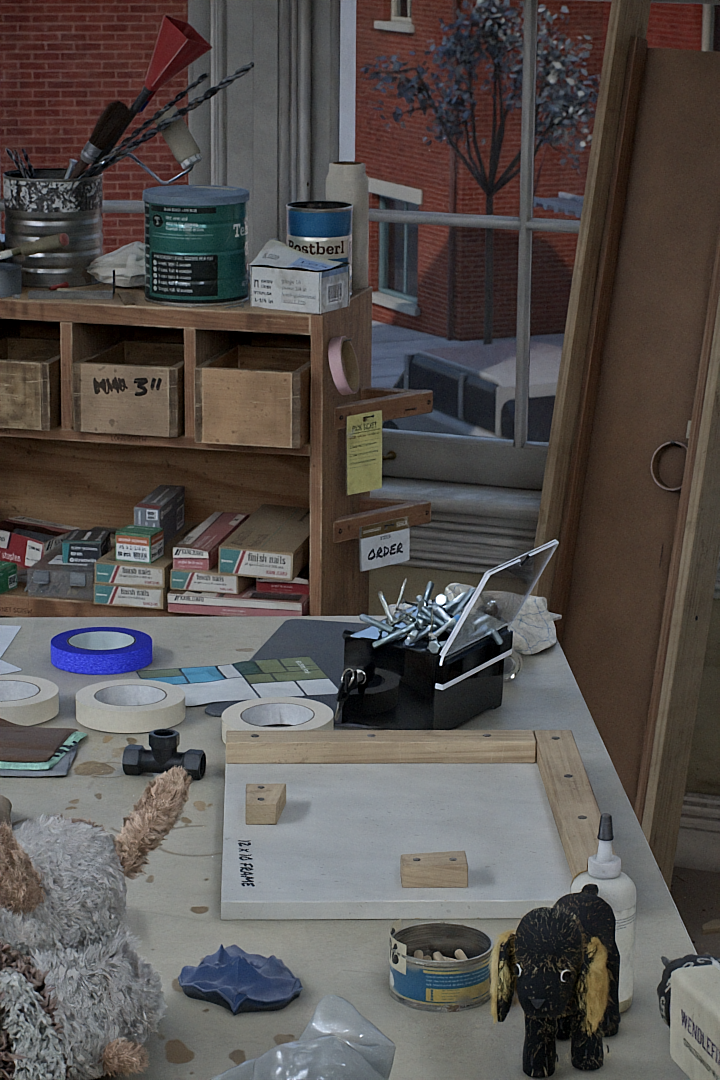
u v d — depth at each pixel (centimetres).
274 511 446.0
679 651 457.0
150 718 296.8
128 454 456.0
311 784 275.8
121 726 296.4
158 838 210.8
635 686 470.9
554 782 269.8
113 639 326.8
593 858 225.2
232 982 228.3
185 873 256.4
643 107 472.5
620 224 474.0
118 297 426.0
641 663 470.3
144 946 239.1
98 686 304.9
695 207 466.2
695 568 457.2
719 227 455.3
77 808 273.4
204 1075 214.0
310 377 416.2
